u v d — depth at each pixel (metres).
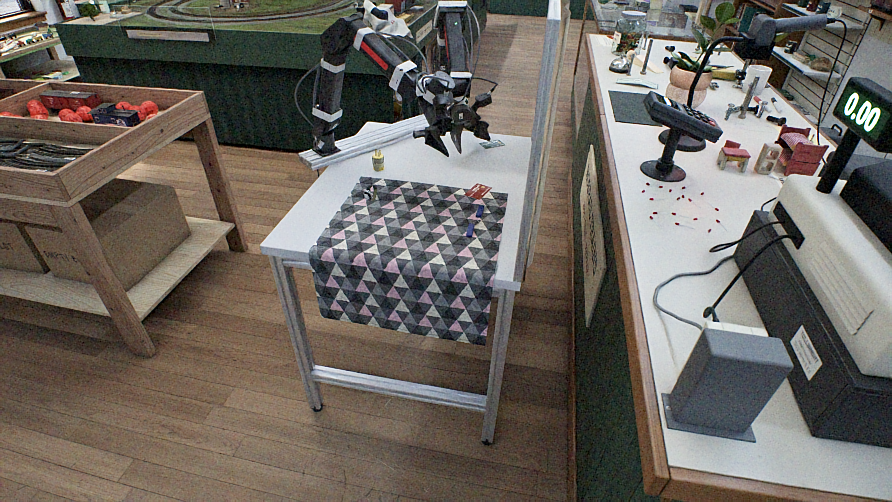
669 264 0.857
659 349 0.693
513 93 4.364
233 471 1.461
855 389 0.513
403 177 1.488
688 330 0.725
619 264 0.896
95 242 1.492
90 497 1.375
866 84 0.611
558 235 2.533
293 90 2.981
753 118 1.470
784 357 0.508
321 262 1.172
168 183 2.914
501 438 1.575
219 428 1.580
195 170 3.057
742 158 1.141
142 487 1.408
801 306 0.637
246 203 2.737
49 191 1.358
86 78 3.229
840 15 3.289
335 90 1.398
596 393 1.200
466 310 1.170
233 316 2.005
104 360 1.795
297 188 2.886
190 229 2.207
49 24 4.527
